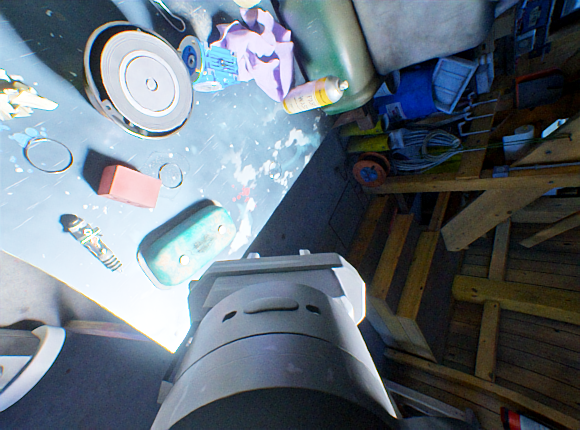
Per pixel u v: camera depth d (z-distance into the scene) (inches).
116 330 39.50
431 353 114.53
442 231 120.41
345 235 106.69
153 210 23.56
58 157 19.26
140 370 55.22
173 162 24.69
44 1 19.35
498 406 108.64
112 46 17.66
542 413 100.67
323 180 96.37
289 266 8.17
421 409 109.65
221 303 5.68
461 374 113.61
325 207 97.51
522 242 107.14
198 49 21.70
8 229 17.89
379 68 34.17
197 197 26.32
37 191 18.61
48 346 40.16
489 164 127.19
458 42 29.25
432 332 114.25
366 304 110.35
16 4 18.65
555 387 107.08
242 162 29.96
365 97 34.80
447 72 100.22
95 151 20.66
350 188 108.63
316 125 38.98
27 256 18.40
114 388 52.32
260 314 4.72
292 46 32.84
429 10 28.30
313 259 8.58
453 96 103.01
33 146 18.51
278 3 33.42
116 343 52.16
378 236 111.06
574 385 106.35
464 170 93.65
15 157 18.05
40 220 18.72
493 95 111.47
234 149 29.21
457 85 100.98
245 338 4.21
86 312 48.86
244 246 30.34
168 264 22.62
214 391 3.43
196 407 3.33
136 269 22.72
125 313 22.24
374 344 124.99
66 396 48.00
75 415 49.04
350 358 4.22
